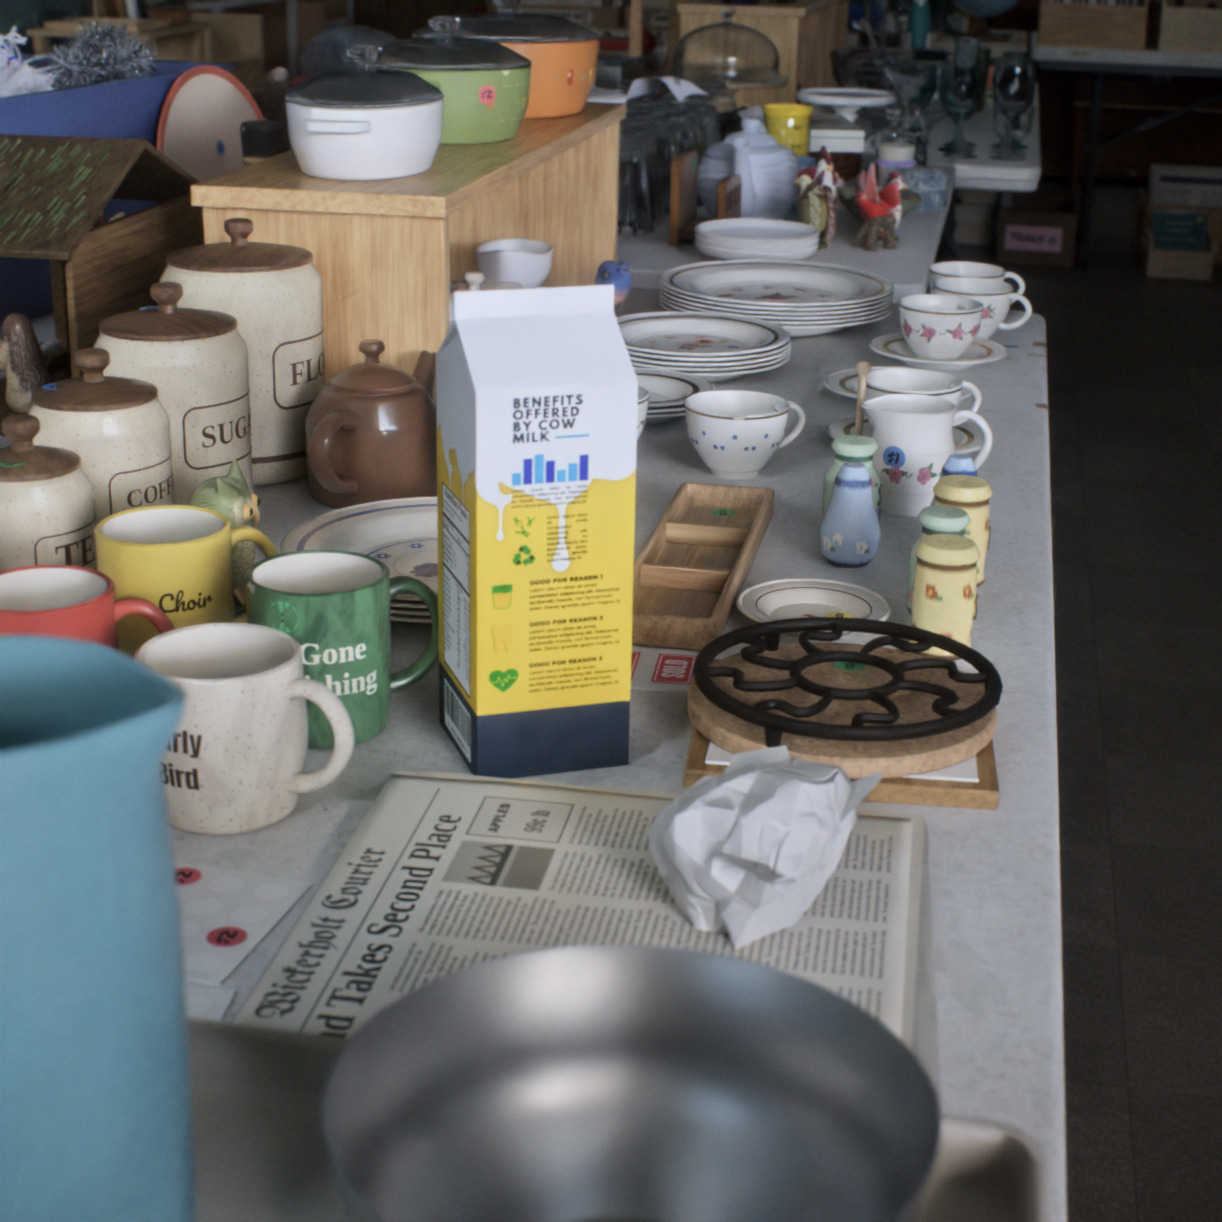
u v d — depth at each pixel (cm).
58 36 613.6
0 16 630.2
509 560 107.5
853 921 94.8
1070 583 374.1
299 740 105.1
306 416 159.4
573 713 111.8
